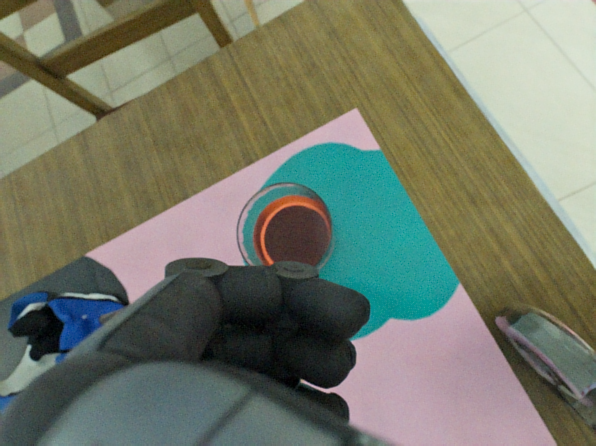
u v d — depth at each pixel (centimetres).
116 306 34.0
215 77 38.3
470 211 29.5
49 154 41.2
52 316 34.7
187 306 6.5
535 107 103.3
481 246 28.7
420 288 29.0
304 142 34.2
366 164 32.3
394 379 28.0
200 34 137.1
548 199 96.8
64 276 37.0
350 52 35.3
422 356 27.9
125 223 36.8
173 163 37.1
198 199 35.4
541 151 100.4
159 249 35.2
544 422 25.3
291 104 35.5
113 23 60.8
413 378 27.7
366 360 28.8
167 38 140.4
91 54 64.4
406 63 33.7
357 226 31.3
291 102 35.5
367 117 33.4
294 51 36.7
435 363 27.6
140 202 37.0
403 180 31.3
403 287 29.3
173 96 39.0
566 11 107.3
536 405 25.6
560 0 108.5
